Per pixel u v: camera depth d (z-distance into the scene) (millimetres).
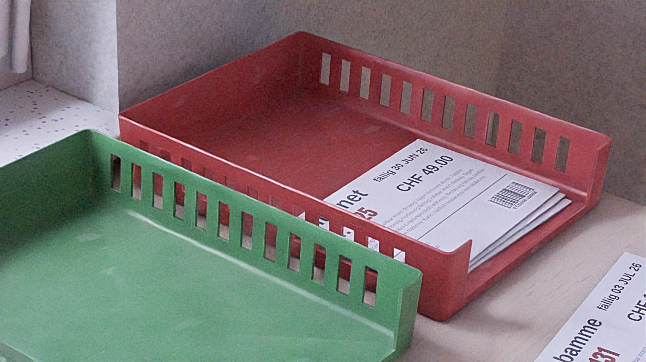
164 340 1070
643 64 1755
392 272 1069
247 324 1092
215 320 1095
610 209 1275
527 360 1073
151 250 1179
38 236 1191
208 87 1341
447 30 1751
